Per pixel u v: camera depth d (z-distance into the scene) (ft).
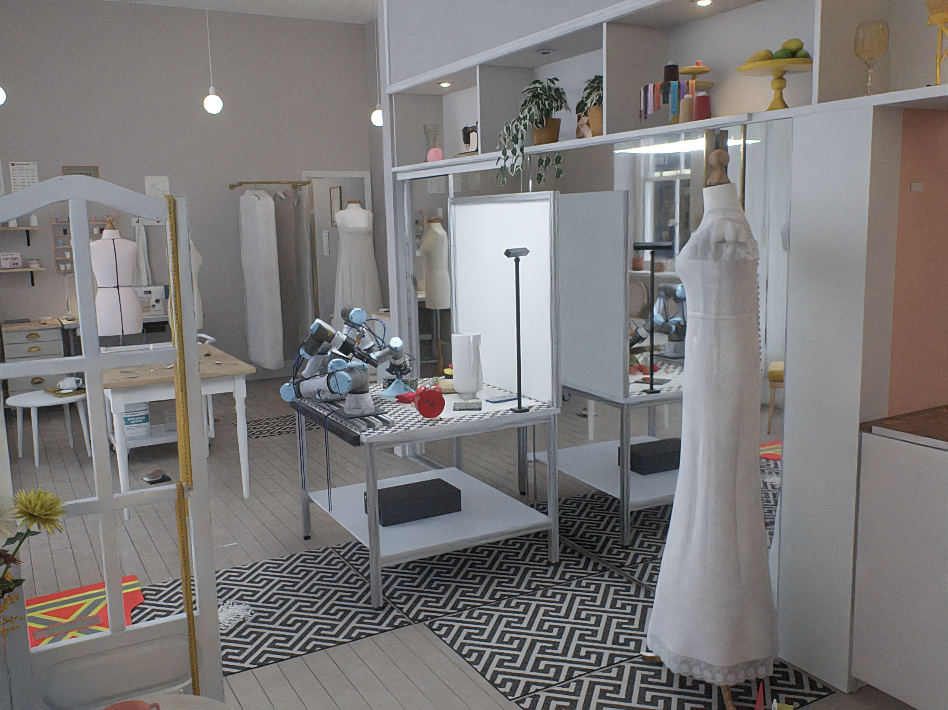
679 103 11.137
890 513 8.456
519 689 9.334
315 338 11.238
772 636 9.084
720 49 11.235
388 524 12.327
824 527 9.166
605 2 11.317
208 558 6.678
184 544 6.574
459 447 15.085
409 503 12.448
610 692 9.230
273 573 12.595
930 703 8.279
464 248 14.363
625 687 9.321
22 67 24.031
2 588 5.421
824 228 8.799
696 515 8.777
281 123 27.759
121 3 25.055
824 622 9.289
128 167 25.686
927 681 8.284
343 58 28.501
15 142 24.170
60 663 6.279
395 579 12.275
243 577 12.479
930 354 9.120
